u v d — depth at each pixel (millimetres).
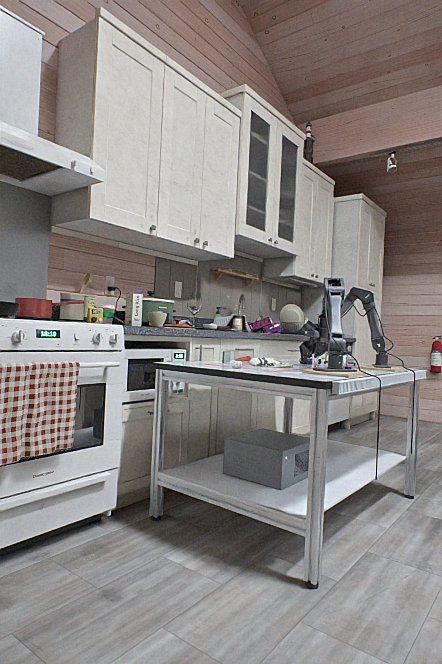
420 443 3961
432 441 4064
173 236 2705
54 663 1180
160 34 3036
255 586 1586
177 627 1347
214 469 2156
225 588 1565
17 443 1557
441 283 5045
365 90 4016
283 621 1398
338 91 4112
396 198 4944
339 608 1479
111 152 2324
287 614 1434
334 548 1901
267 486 1943
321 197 4338
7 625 1321
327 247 4472
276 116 3536
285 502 1769
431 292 5105
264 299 4205
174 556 1771
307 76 4091
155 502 2084
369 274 4689
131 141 2428
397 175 4680
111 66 2304
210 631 1335
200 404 2585
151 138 2534
